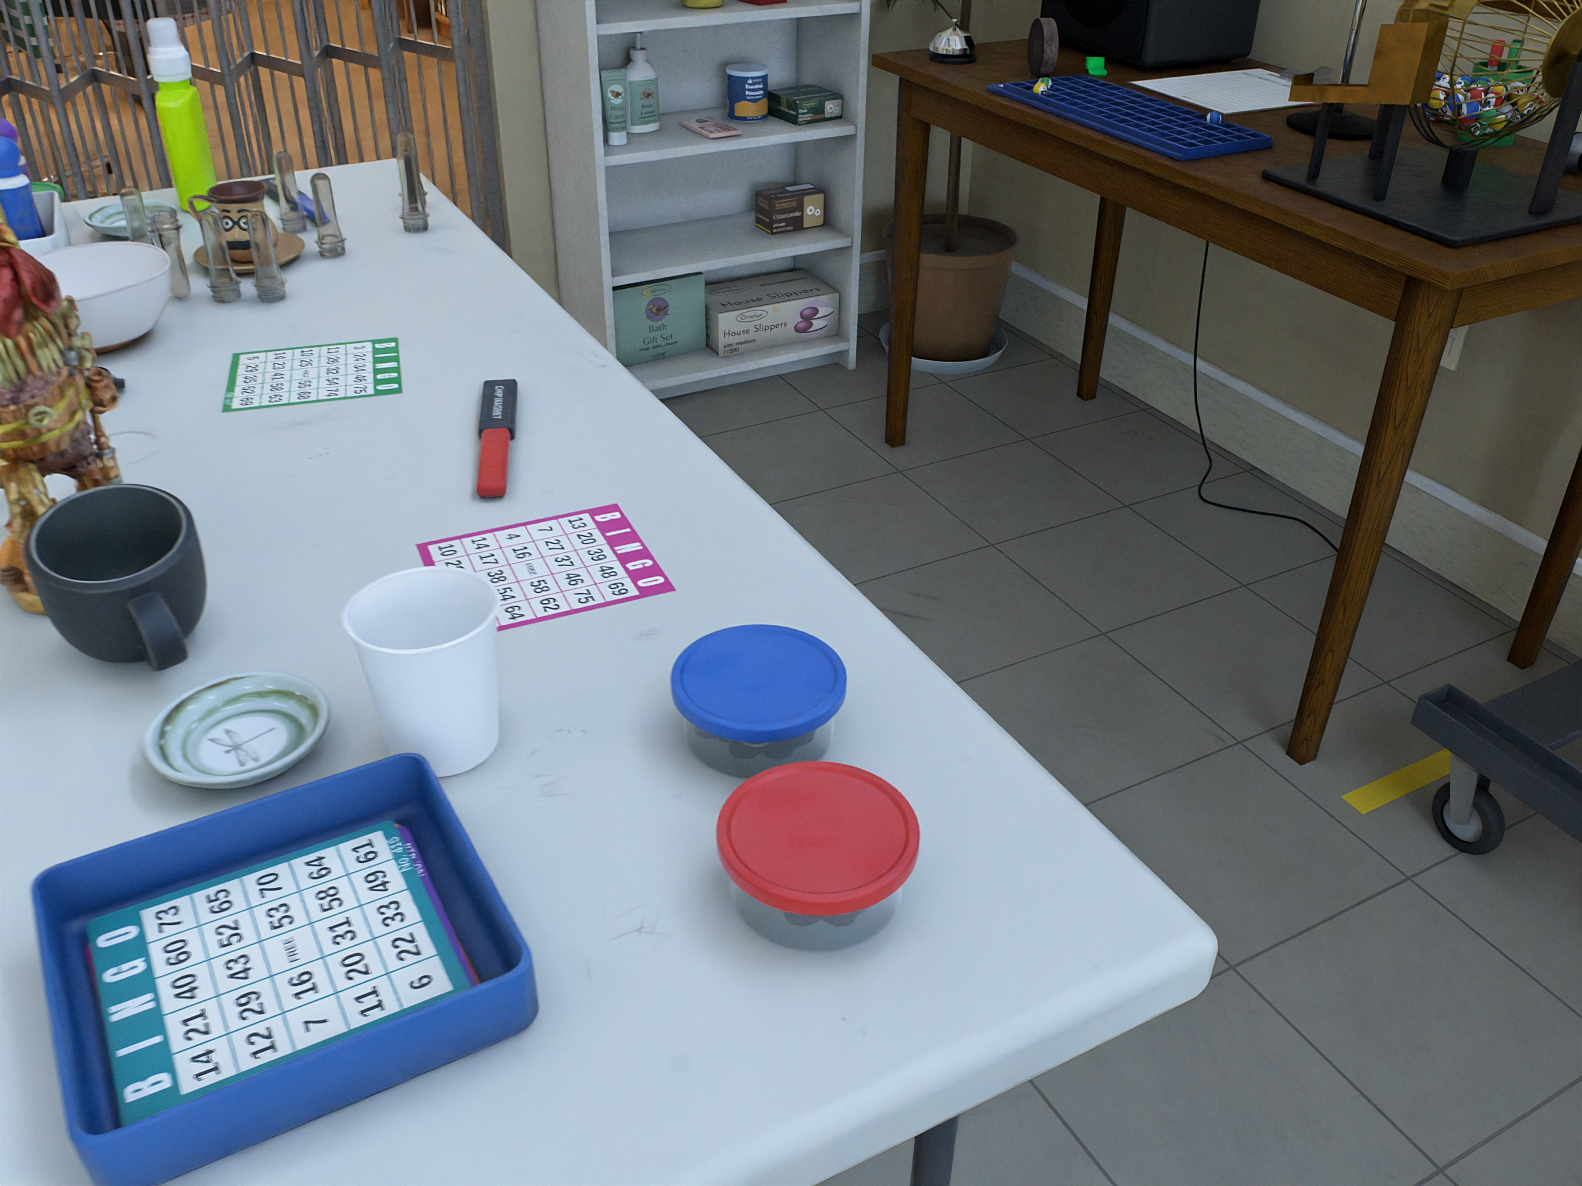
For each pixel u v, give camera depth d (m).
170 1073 0.541
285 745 0.723
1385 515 1.646
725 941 0.624
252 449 1.031
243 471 1.001
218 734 0.730
